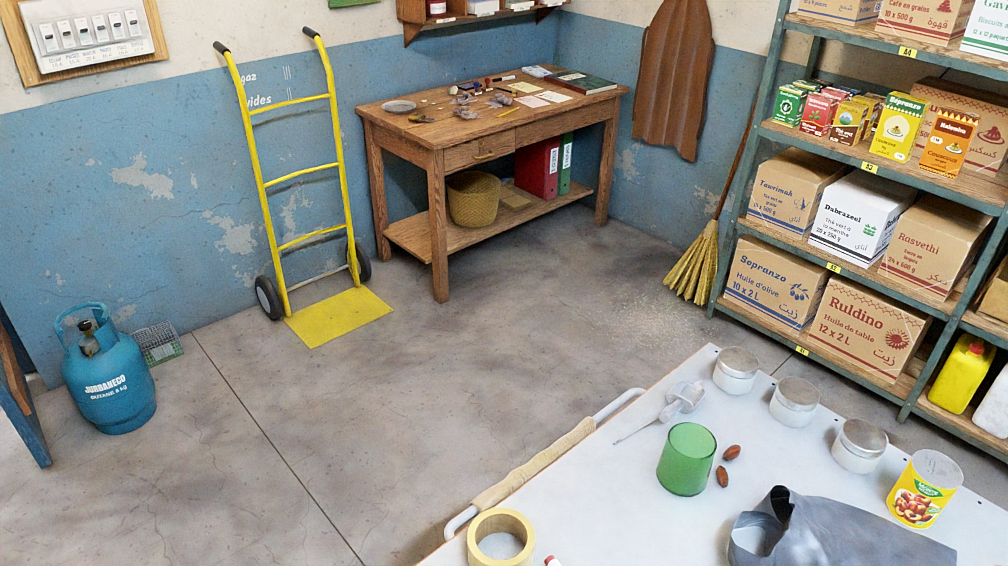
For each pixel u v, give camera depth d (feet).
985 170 6.064
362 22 8.181
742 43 8.328
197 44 6.886
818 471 3.221
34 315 6.877
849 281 7.290
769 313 8.164
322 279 9.564
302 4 7.518
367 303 9.024
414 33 8.477
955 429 6.676
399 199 9.970
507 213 10.235
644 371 7.938
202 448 6.714
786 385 3.514
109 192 6.910
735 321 8.854
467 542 2.692
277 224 8.642
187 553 5.636
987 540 2.832
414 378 7.757
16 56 5.669
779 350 8.320
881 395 7.253
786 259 7.687
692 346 8.371
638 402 3.652
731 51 8.486
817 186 7.030
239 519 5.979
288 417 7.149
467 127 8.021
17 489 6.113
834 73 7.556
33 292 6.768
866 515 2.926
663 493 3.108
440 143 7.602
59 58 5.795
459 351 8.208
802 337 7.938
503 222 9.973
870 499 3.062
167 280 7.865
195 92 7.101
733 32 8.363
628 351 8.266
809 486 3.139
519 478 3.444
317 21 7.750
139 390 6.718
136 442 6.742
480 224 9.753
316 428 7.021
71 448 6.620
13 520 5.798
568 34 10.577
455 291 9.362
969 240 6.013
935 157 5.966
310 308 8.887
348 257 9.162
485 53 9.850
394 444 6.856
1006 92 6.206
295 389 7.540
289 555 5.675
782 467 3.246
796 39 7.752
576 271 9.887
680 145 9.540
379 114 8.403
